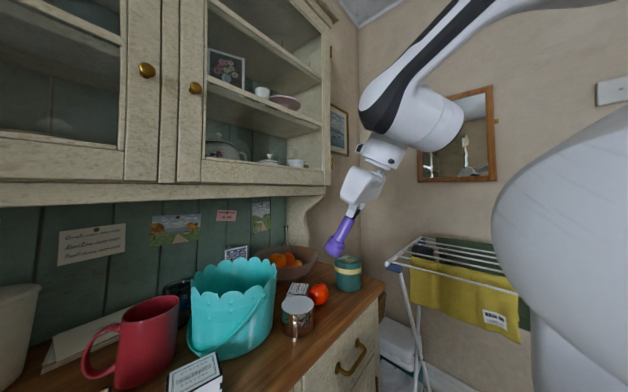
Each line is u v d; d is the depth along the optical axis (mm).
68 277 468
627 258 63
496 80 1117
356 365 488
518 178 93
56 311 458
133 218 546
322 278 702
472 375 1142
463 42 241
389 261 725
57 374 372
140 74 372
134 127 362
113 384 340
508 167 1069
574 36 968
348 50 1559
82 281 482
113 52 382
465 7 226
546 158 87
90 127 497
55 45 365
